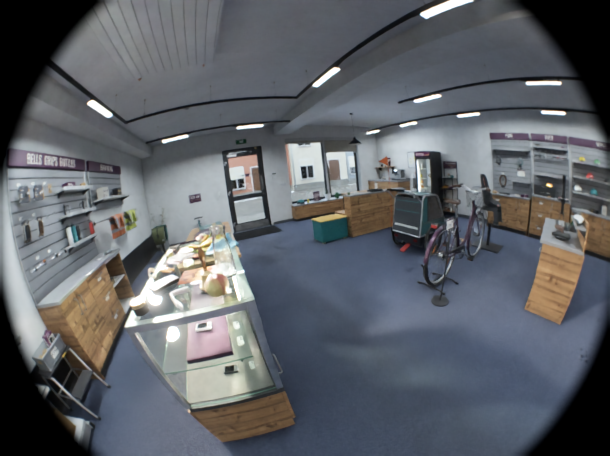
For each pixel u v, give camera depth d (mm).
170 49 979
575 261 694
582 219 653
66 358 677
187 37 921
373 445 690
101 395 716
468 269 2305
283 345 1644
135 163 3810
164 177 4646
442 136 4667
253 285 2759
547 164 2131
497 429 430
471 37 839
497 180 3510
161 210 4782
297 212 6161
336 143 6614
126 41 596
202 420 649
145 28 588
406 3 848
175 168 4732
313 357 1482
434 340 1388
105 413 574
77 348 768
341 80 2488
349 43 1682
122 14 331
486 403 656
